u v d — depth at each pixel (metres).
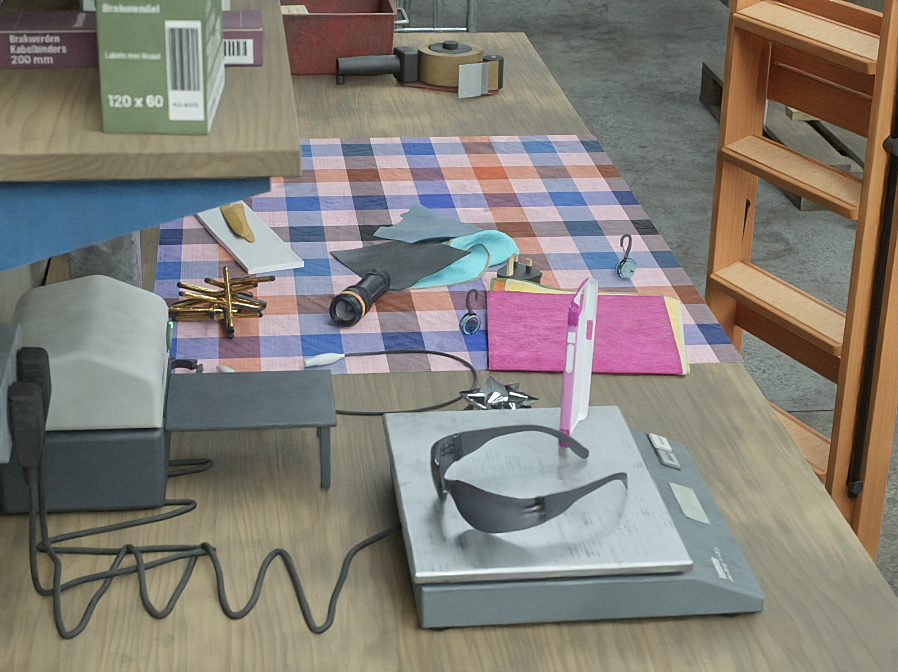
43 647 1.428
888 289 2.859
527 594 1.448
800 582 1.547
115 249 2.044
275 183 2.519
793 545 1.606
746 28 2.977
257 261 2.210
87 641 1.437
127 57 1.149
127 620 1.467
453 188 2.516
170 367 1.770
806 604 1.514
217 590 1.513
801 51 3.004
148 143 1.154
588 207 2.454
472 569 1.428
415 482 1.562
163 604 1.491
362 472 1.718
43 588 1.488
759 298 3.088
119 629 1.454
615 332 2.026
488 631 1.464
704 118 6.085
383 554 1.575
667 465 1.661
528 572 1.432
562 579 1.451
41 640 1.437
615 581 1.454
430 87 2.998
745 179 3.155
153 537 1.594
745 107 3.094
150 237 2.307
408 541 1.468
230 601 1.498
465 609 1.446
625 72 6.628
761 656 1.439
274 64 1.345
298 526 1.618
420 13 7.442
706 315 2.103
